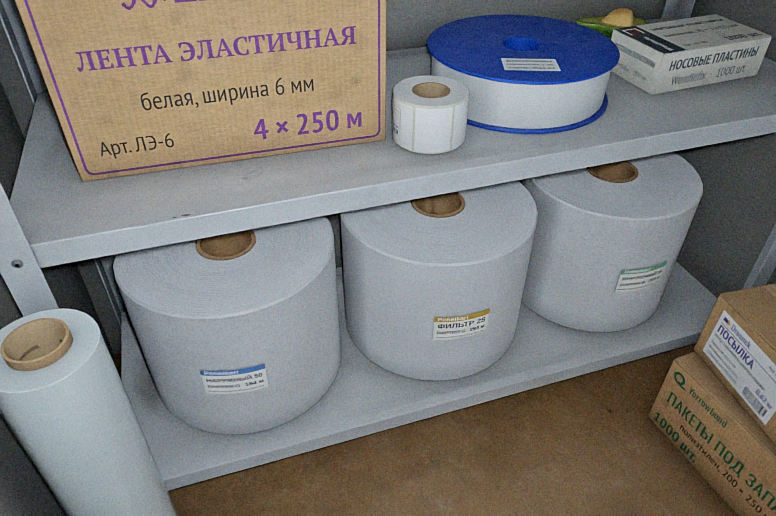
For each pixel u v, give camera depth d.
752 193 1.116
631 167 1.071
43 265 0.614
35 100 0.859
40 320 0.573
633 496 0.994
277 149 0.728
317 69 0.682
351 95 0.712
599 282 1.038
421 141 0.724
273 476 1.021
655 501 0.988
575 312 1.093
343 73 0.693
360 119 0.735
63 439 0.568
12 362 0.532
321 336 0.920
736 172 1.141
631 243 0.980
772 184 1.073
